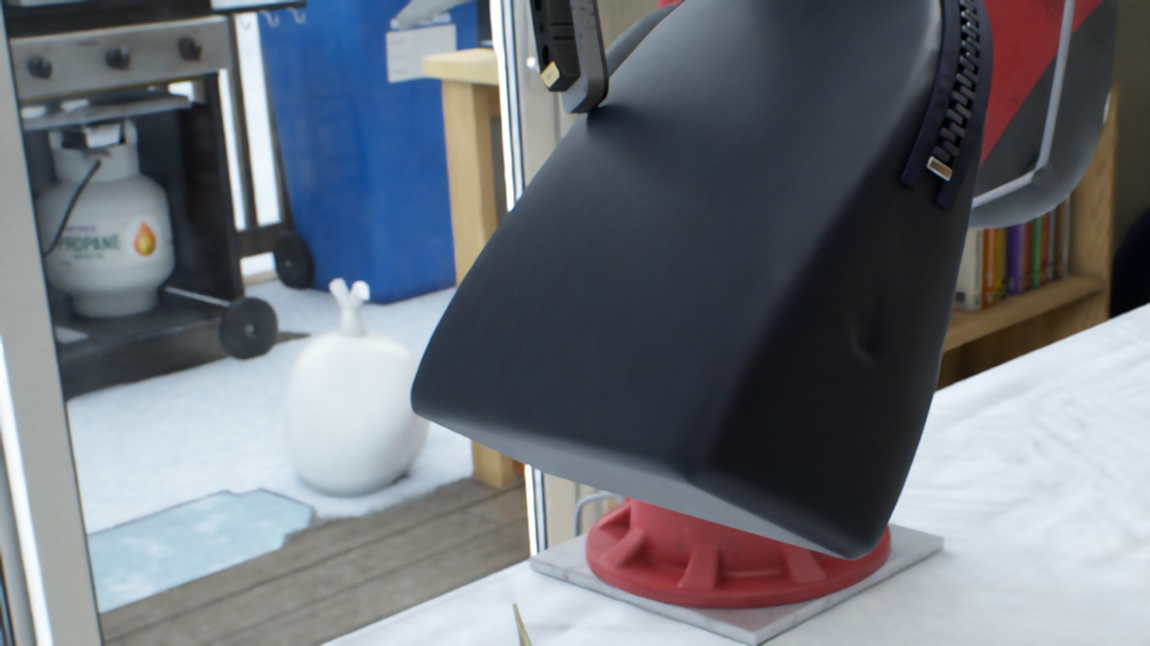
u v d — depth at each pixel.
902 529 1.311
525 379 0.474
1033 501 1.387
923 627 1.180
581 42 0.524
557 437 0.452
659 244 0.446
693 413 0.401
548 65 0.530
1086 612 1.198
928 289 0.419
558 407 0.452
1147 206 4.456
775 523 0.413
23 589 2.435
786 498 0.408
